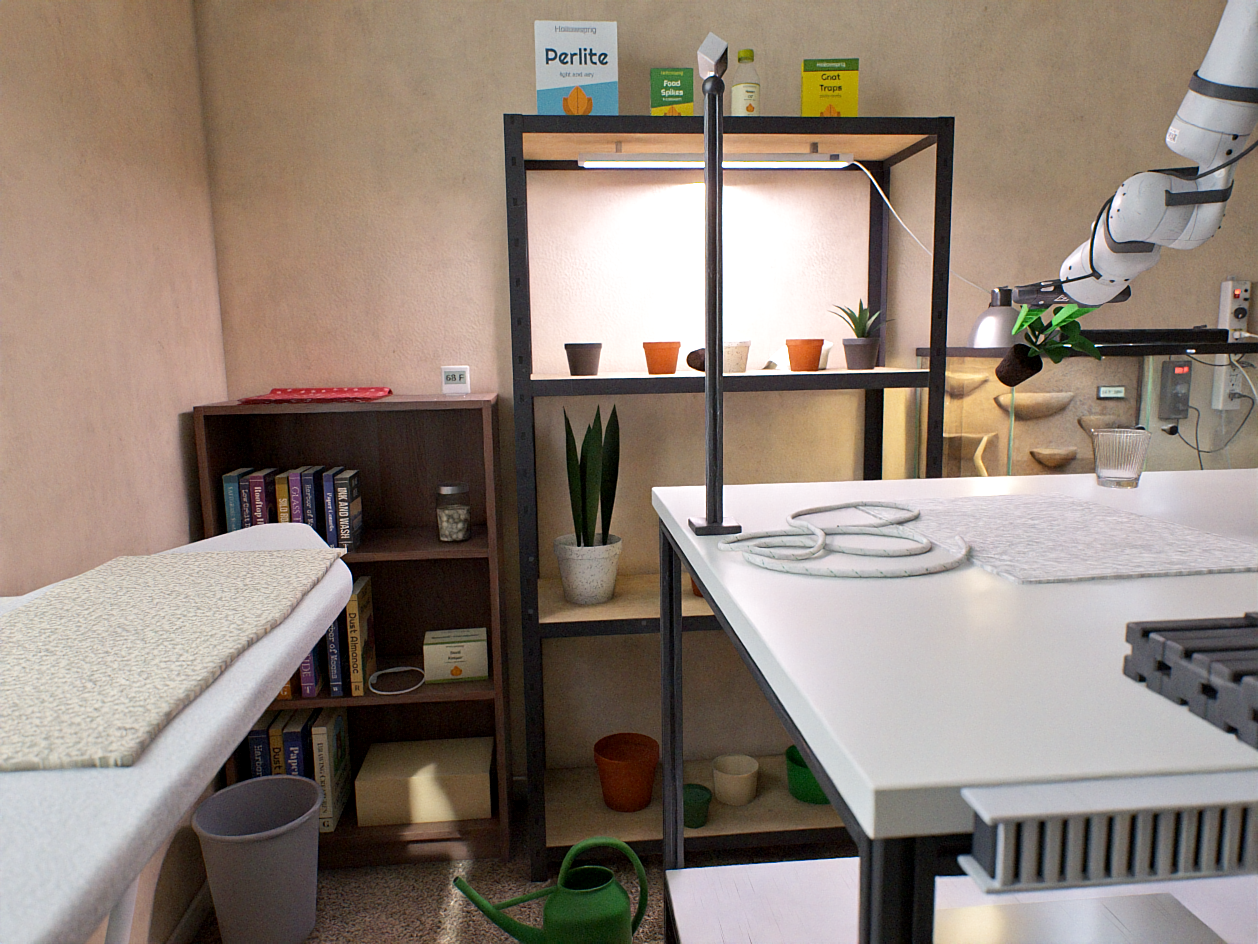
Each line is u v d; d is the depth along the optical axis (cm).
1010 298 197.0
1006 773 48.0
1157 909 114.6
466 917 176.9
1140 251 95.2
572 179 202.7
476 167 200.3
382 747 210.0
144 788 55.0
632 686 222.1
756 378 177.0
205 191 192.9
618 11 198.3
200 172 190.4
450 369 195.5
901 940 50.3
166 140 173.4
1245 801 45.3
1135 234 92.3
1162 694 57.5
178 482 174.0
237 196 196.4
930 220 212.0
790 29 202.4
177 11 180.7
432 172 199.5
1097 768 48.4
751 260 209.3
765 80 203.6
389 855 194.9
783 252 209.8
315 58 193.7
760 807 201.9
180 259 178.4
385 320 203.3
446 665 194.8
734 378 176.6
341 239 199.8
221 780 191.6
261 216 197.4
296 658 81.8
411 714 215.6
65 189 135.8
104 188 148.0
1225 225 219.3
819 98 186.4
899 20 204.5
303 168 196.8
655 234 206.3
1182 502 126.0
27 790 55.1
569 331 207.7
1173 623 60.4
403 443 205.8
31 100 127.4
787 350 203.4
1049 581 85.4
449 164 199.6
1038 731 53.1
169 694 68.7
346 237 199.8
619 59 199.8
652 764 199.5
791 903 143.9
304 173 197.0
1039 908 115.2
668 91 180.9
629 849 163.4
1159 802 45.3
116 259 151.4
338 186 198.1
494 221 202.4
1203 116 84.3
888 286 213.4
